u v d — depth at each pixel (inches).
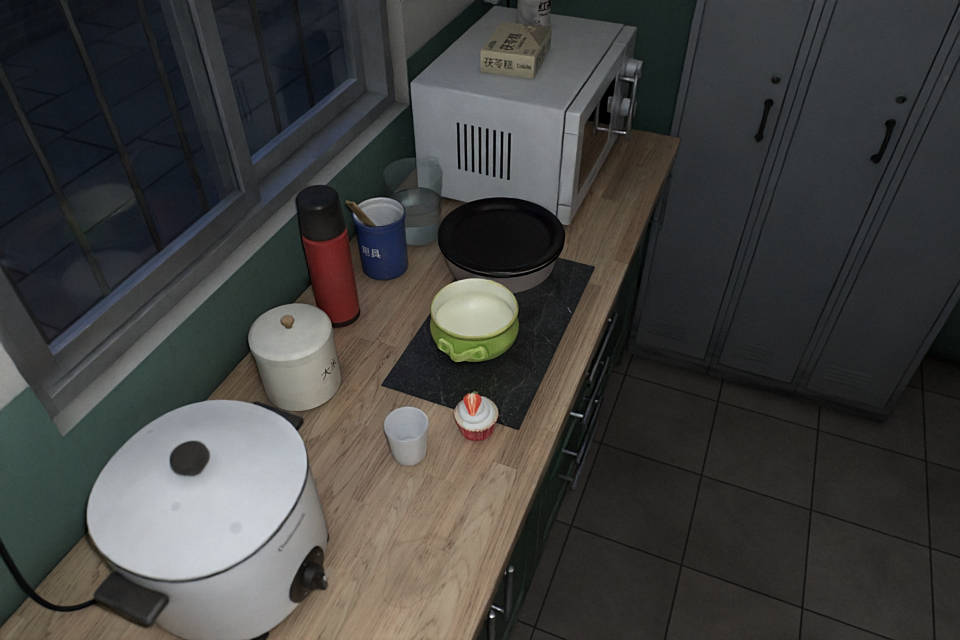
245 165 46.97
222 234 46.63
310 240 46.08
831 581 71.65
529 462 42.59
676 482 80.24
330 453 43.14
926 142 63.60
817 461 82.21
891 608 69.60
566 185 56.57
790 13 61.20
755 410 87.75
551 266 54.09
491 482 41.58
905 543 74.64
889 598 70.34
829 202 70.60
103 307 39.36
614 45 61.26
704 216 76.99
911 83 61.05
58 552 37.98
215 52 41.75
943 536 75.20
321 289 48.60
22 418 33.65
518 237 55.15
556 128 53.65
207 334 44.84
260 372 44.35
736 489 79.53
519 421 44.71
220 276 45.56
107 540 30.50
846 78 62.78
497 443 43.62
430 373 47.72
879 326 77.33
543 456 42.90
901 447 83.58
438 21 63.72
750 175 71.98
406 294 53.74
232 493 31.43
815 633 67.88
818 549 74.19
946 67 59.28
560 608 69.78
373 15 57.07
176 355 42.64
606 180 65.11
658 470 81.42
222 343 46.52
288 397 44.56
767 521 76.60
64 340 37.49
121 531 30.58
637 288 104.58
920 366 92.96
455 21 66.86
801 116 66.34
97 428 38.26
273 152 51.97
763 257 77.41
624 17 81.55
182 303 43.69
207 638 33.37
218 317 45.42
